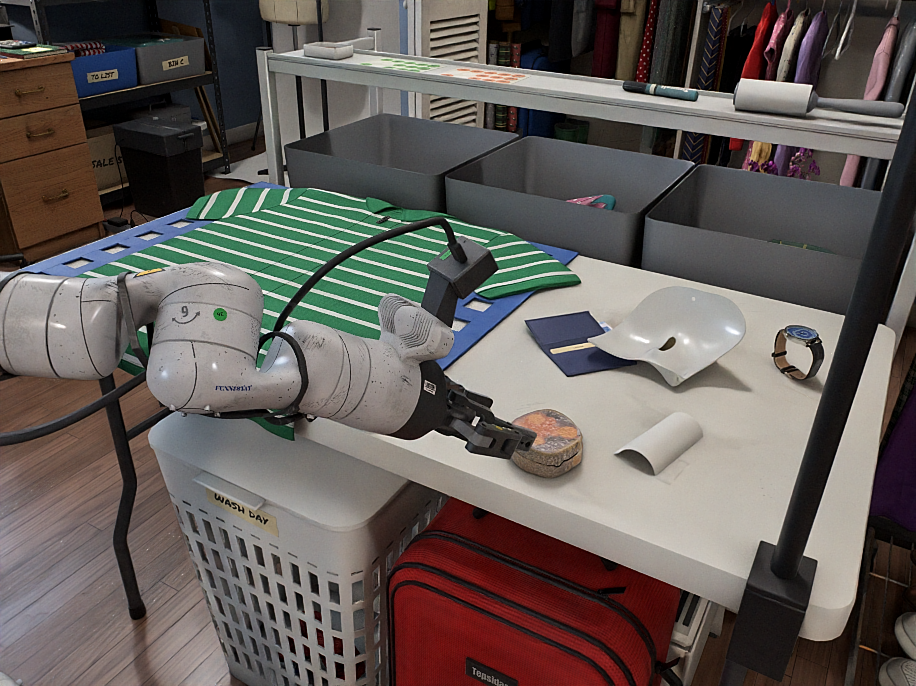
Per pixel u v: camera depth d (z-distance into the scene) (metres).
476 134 1.790
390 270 1.209
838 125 1.107
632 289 1.190
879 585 1.650
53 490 1.863
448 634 0.957
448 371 0.967
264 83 1.547
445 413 0.644
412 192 1.489
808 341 0.935
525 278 1.187
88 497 1.844
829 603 0.650
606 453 0.826
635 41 3.040
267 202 1.477
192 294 0.508
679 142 3.200
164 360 0.497
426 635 0.980
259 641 1.287
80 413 0.534
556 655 0.881
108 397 0.537
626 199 1.670
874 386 0.956
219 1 4.290
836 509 0.754
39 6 3.012
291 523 1.051
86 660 1.446
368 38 1.792
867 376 0.977
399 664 1.047
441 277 0.628
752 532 0.724
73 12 3.580
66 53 2.907
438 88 1.358
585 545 0.751
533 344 1.032
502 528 1.016
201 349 0.497
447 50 2.955
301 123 3.967
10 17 3.341
